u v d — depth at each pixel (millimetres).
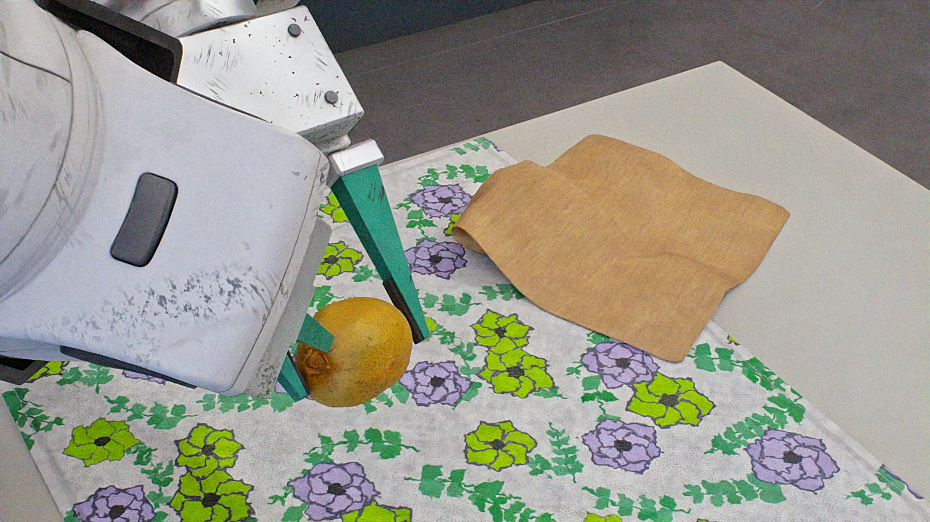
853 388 719
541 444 671
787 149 925
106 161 290
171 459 653
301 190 292
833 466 666
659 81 1001
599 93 2475
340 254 799
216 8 534
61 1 296
